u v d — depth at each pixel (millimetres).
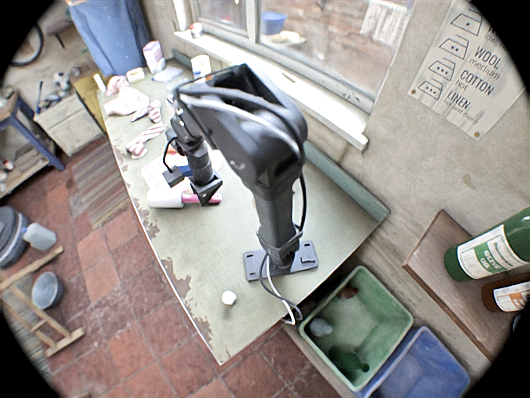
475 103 247
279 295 457
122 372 989
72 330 1093
